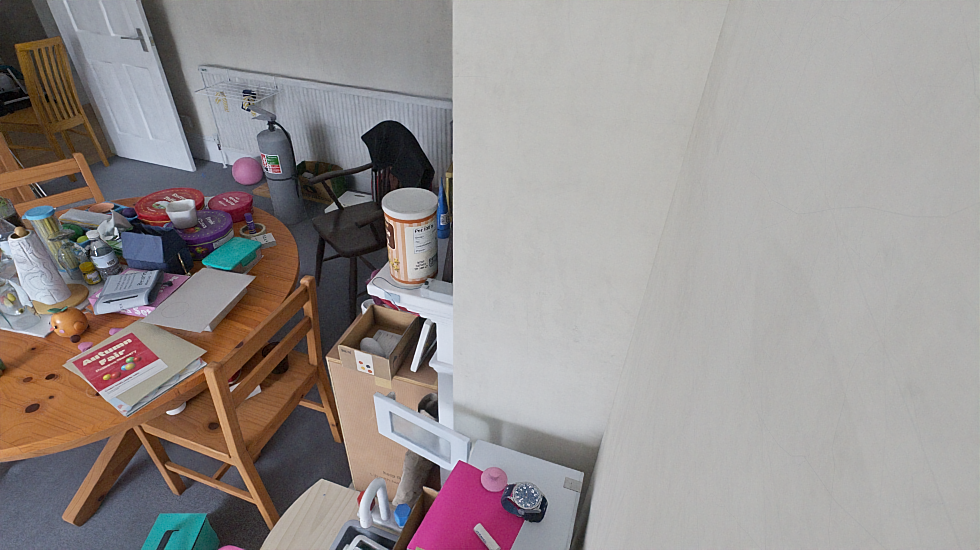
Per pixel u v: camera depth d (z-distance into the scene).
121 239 1.560
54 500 1.788
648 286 0.674
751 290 0.194
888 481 0.087
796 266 0.153
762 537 0.132
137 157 4.089
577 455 0.970
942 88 0.097
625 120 0.591
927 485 0.077
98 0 3.351
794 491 0.120
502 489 0.832
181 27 3.555
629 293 0.724
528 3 0.555
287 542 1.109
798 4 0.222
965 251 0.081
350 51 3.235
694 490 0.210
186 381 1.292
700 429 0.223
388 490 1.744
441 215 1.043
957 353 0.077
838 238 0.128
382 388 1.414
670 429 0.292
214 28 3.471
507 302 0.810
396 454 1.594
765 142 0.225
